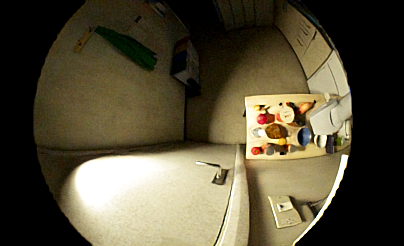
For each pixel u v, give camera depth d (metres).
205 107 1.507
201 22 1.842
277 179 0.226
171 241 0.072
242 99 1.207
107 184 0.184
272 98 0.472
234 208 0.145
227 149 0.874
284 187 0.167
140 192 0.203
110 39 0.405
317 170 0.134
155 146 0.884
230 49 1.353
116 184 0.203
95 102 0.466
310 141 0.292
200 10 1.985
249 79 1.165
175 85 1.425
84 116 0.389
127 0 0.358
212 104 1.448
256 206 0.140
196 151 0.813
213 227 0.107
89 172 0.195
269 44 0.963
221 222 0.118
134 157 0.506
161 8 0.867
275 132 0.415
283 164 0.330
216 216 0.138
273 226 0.061
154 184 0.262
